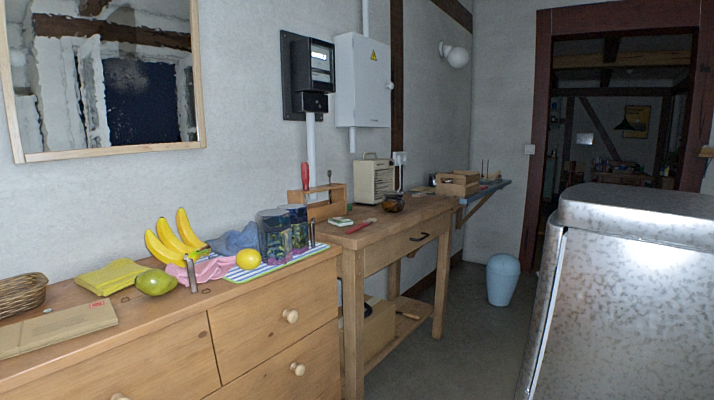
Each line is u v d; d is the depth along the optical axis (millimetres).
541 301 1136
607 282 961
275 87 1183
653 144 5205
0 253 629
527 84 2513
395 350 1853
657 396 891
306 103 1219
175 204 963
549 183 6136
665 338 859
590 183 1447
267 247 816
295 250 904
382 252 1230
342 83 1399
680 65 3357
